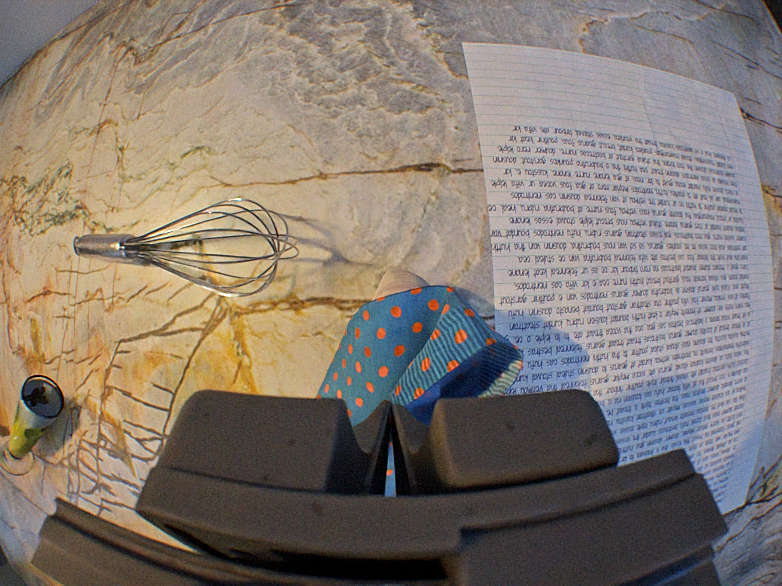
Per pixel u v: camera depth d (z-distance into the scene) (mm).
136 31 244
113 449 231
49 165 253
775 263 168
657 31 184
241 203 218
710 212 180
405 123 207
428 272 204
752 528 157
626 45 189
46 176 253
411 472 60
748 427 168
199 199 222
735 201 175
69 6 242
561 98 196
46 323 245
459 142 203
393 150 208
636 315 187
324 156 213
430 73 206
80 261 238
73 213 242
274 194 216
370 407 158
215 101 224
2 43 226
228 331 217
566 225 195
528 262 197
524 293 197
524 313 197
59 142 252
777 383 164
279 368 213
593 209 193
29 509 260
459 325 128
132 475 228
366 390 157
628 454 184
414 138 206
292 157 215
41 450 249
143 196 230
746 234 174
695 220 182
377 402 154
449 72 205
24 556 272
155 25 240
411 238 205
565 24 195
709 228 180
